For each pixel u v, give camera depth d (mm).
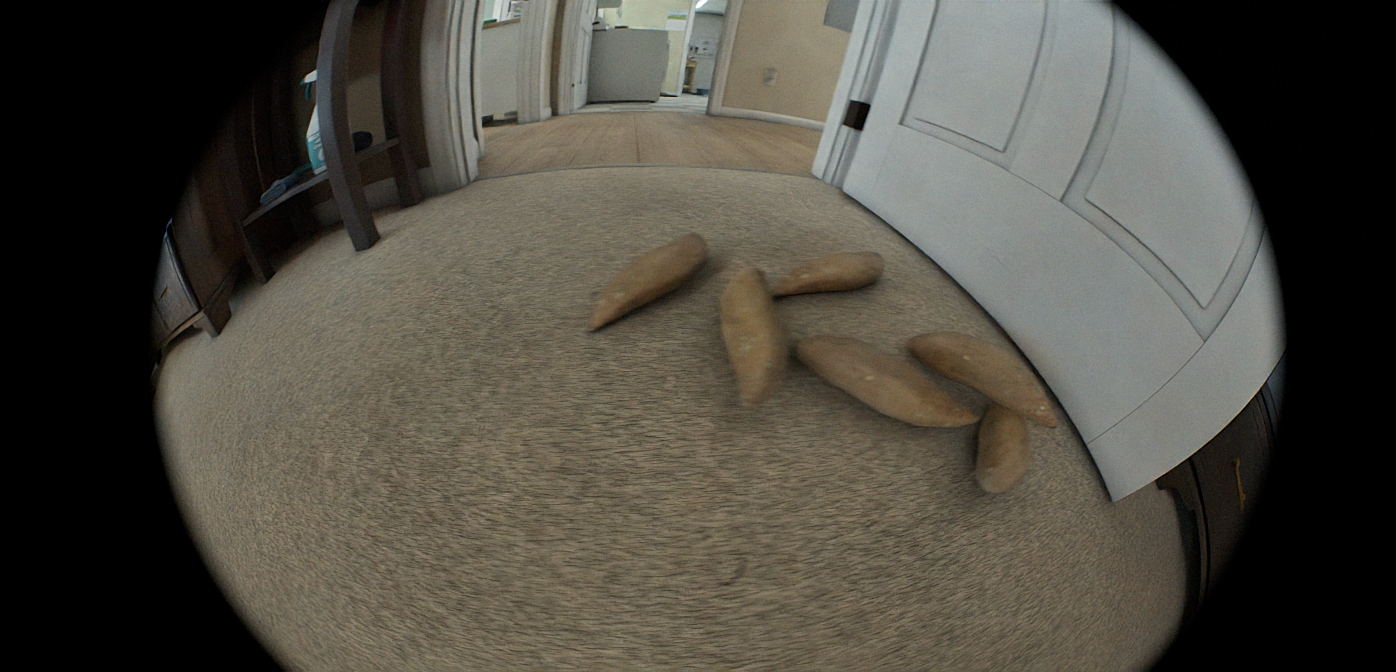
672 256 340
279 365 206
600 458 237
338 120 188
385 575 125
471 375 268
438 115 424
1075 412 302
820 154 827
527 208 518
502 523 187
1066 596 145
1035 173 296
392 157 415
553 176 653
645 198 578
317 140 206
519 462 222
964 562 194
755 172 798
